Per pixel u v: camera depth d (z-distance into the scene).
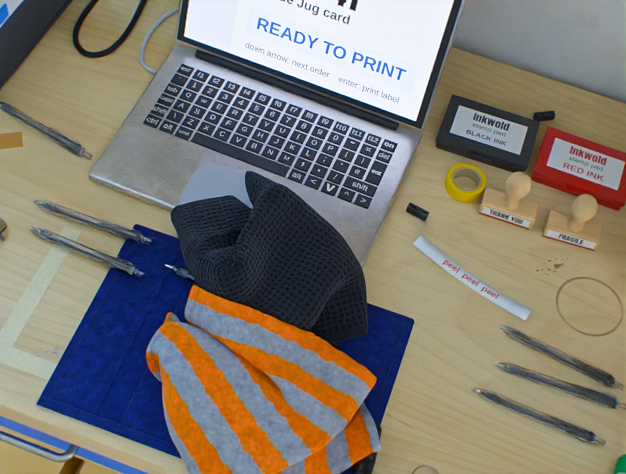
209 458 0.995
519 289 1.175
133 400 1.055
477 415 1.085
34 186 1.189
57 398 1.048
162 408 1.053
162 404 1.055
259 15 1.245
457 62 1.356
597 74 1.351
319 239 1.114
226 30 1.270
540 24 1.321
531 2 1.300
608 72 1.342
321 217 1.125
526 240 1.212
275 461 0.993
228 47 1.282
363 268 1.171
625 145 1.305
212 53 1.295
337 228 1.181
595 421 1.094
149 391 1.062
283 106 1.269
